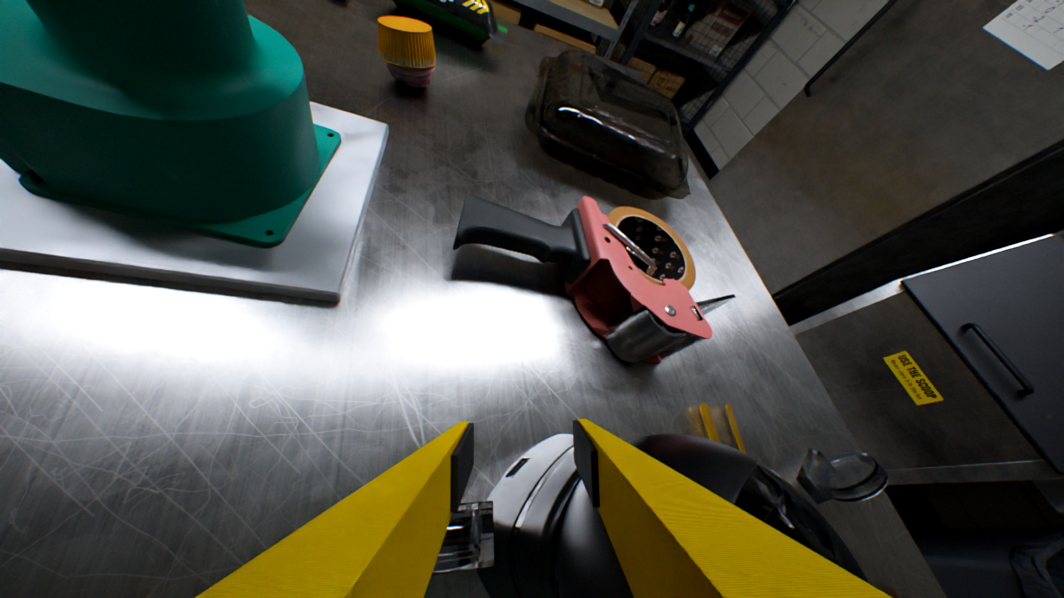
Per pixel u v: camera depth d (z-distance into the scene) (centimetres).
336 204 25.4
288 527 16.5
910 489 157.2
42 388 15.9
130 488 15.3
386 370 21.8
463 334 25.1
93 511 14.6
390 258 26.2
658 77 254.0
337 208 25.3
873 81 115.7
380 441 19.7
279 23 36.0
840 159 123.3
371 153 29.4
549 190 37.9
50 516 14.1
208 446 17.0
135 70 15.5
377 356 22.1
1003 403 83.4
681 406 28.9
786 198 139.8
